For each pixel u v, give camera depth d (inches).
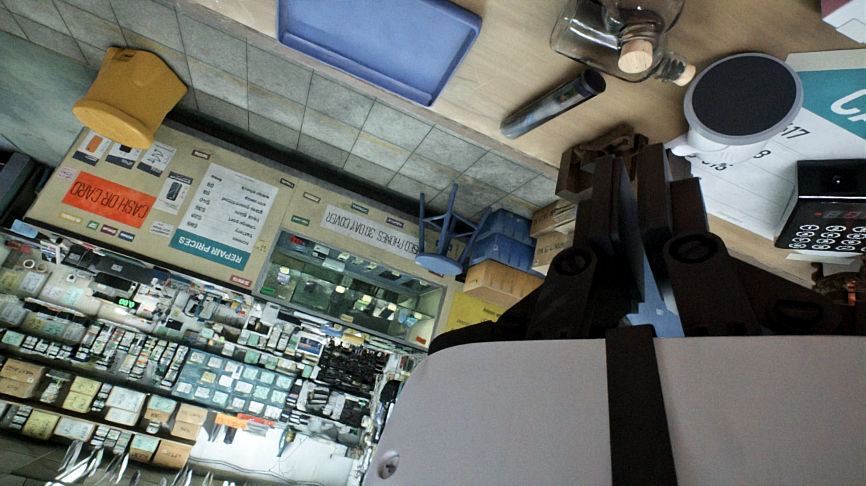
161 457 182.12
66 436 174.06
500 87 16.39
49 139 154.04
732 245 22.32
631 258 4.85
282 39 16.59
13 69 110.86
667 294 4.37
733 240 21.85
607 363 3.16
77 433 175.32
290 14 15.71
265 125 101.75
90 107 80.84
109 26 82.84
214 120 106.42
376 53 16.34
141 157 100.89
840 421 2.30
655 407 2.71
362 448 209.55
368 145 97.32
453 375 3.81
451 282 117.53
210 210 102.65
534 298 4.72
